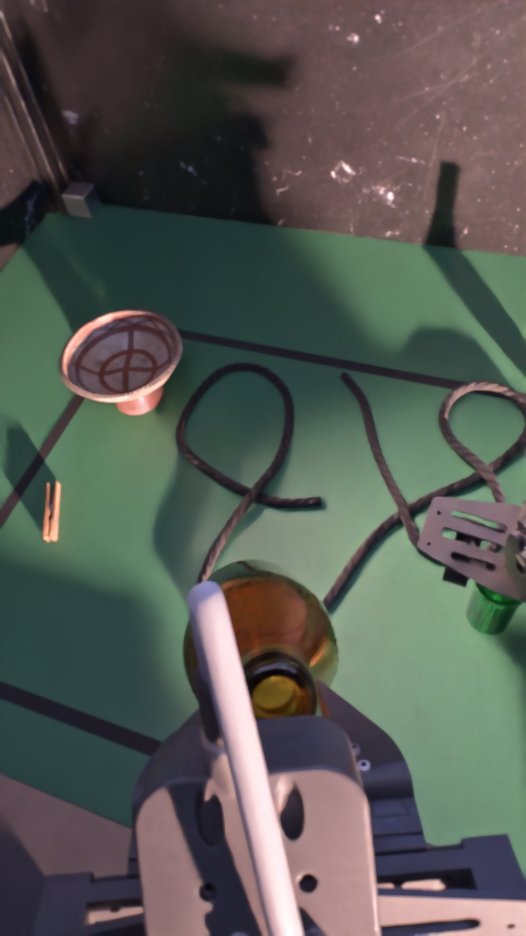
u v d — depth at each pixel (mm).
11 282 966
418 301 847
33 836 518
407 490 694
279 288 892
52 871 503
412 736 560
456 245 892
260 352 830
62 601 669
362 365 798
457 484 679
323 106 801
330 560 660
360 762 230
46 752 589
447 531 662
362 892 132
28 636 652
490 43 688
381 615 622
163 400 804
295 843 132
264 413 774
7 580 690
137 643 635
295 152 863
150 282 930
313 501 688
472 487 687
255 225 974
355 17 711
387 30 711
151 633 639
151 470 748
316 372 800
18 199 987
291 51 762
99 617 655
